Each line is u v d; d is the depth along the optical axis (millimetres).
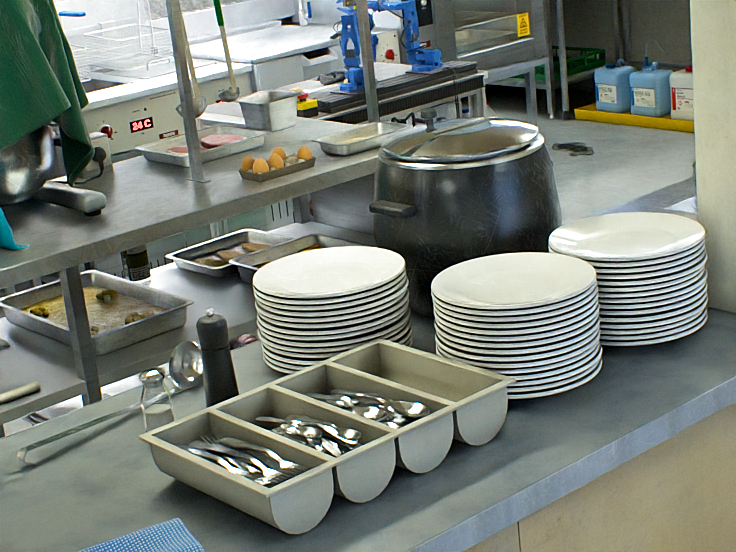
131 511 1980
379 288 2313
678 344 2358
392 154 2506
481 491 1930
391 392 2105
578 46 8926
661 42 8438
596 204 6533
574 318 2150
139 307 3908
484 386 2115
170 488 2037
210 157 4079
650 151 7364
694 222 2414
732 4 2291
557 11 8095
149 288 3926
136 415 2306
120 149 5300
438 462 2014
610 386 2222
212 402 2236
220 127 4361
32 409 3406
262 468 1909
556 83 8301
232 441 2005
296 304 2347
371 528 1862
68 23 5828
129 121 5305
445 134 2512
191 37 6255
